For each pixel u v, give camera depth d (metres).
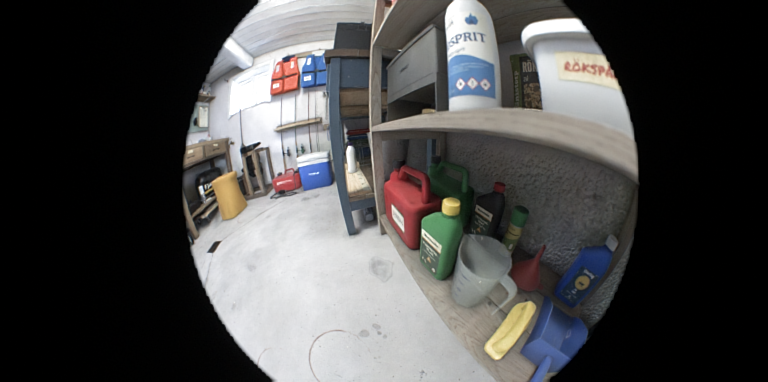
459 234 0.276
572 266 0.148
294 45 0.814
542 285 0.215
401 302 0.356
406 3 0.169
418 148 0.966
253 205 0.787
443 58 0.210
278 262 0.389
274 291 0.259
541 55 0.058
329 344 0.183
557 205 0.257
